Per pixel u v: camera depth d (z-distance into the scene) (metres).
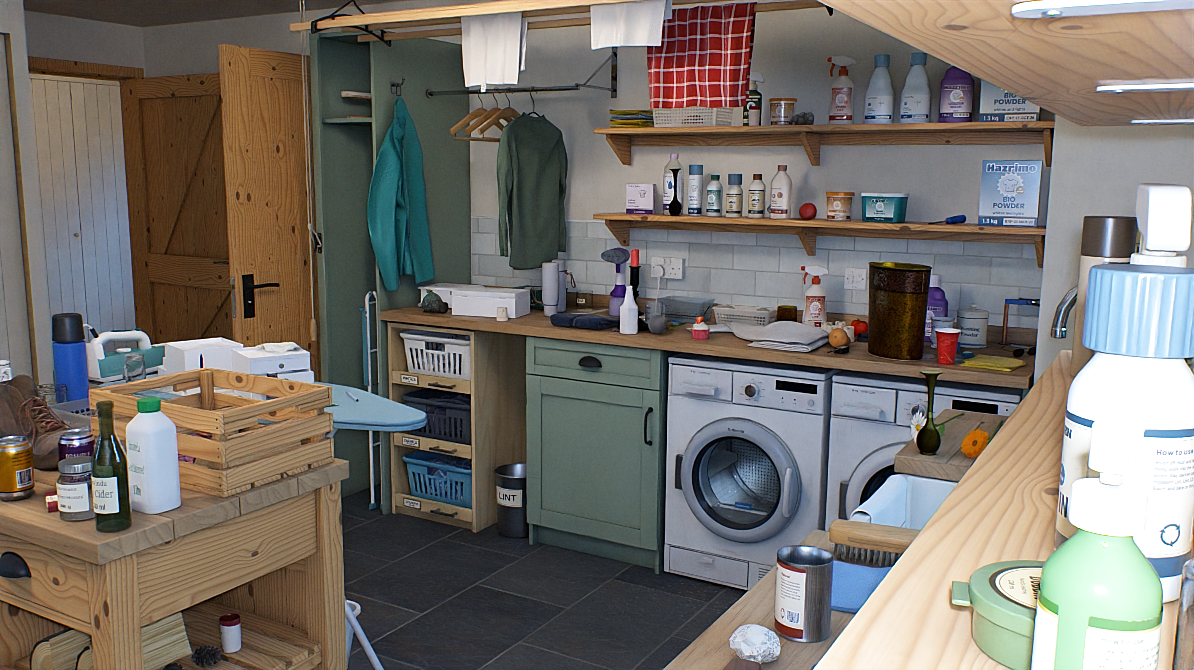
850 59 3.678
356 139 4.570
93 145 7.629
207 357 2.807
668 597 3.633
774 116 3.817
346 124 4.492
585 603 3.575
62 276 7.511
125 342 8.010
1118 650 0.346
